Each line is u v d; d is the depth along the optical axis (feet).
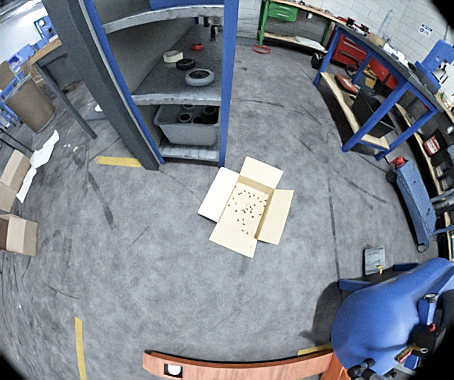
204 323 2.101
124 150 3.653
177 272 2.520
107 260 2.519
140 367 1.506
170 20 2.307
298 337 1.861
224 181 2.889
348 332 1.060
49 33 7.268
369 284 1.562
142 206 3.044
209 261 2.622
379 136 3.034
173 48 2.671
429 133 3.195
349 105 3.675
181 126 2.524
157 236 2.796
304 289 2.320
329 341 1.691
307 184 3.273
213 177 3.335
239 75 5.143
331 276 2.376
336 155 3.649
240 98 4.490
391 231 2.636
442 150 2.481
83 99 4.933
